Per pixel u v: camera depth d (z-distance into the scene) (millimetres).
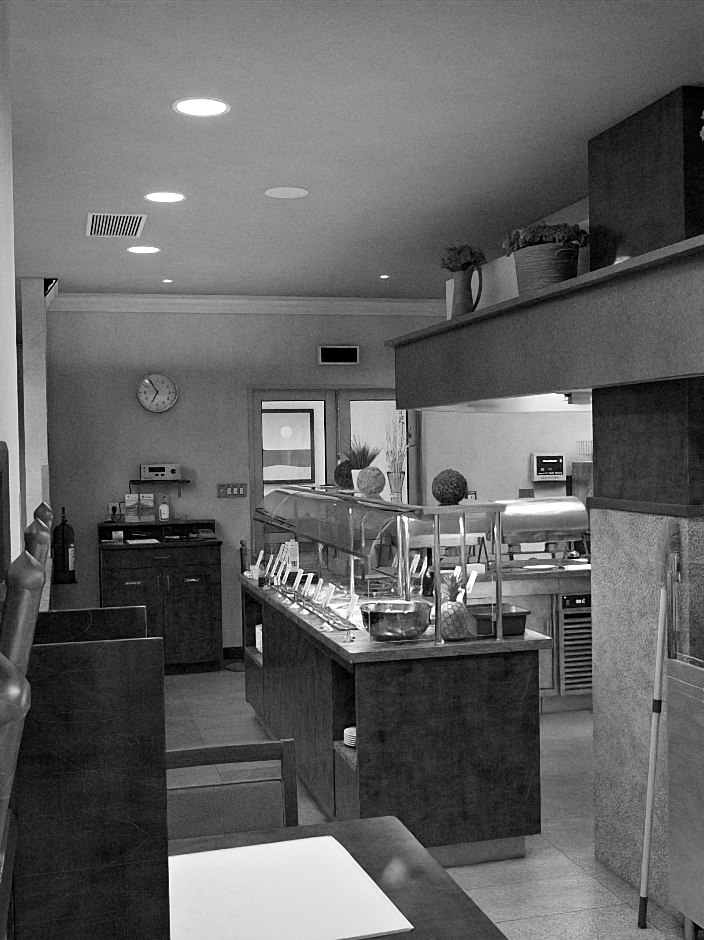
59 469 8333
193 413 8594
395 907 2197
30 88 3582
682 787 3569
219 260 6964
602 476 4285
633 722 4071
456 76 3550
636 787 4059
